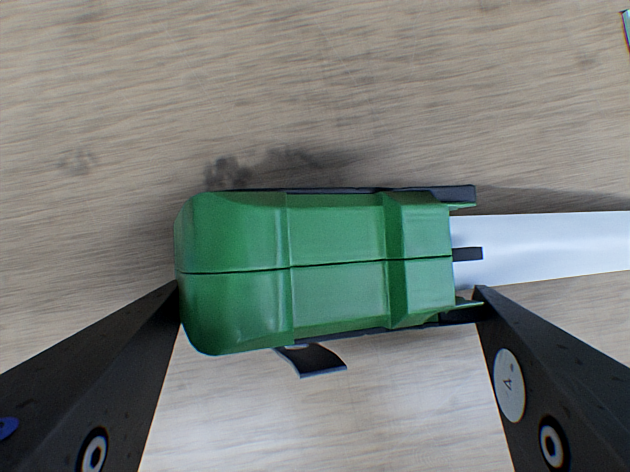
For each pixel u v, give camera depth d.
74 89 0.148
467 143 0.144
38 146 0.147
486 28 0.146
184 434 0.141
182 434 0.142
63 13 0.149
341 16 0.147
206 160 0.146
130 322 0.076
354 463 0.140
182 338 0.143
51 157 0.147
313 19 0.147
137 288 0.144
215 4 0.148
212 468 0.141
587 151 0.143
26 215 0.146
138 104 0.147
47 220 0.146
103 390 0.062
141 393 0.075
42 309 0.144
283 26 0.147
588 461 0.053
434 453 0.140
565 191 0.143
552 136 0.144
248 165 0.145
